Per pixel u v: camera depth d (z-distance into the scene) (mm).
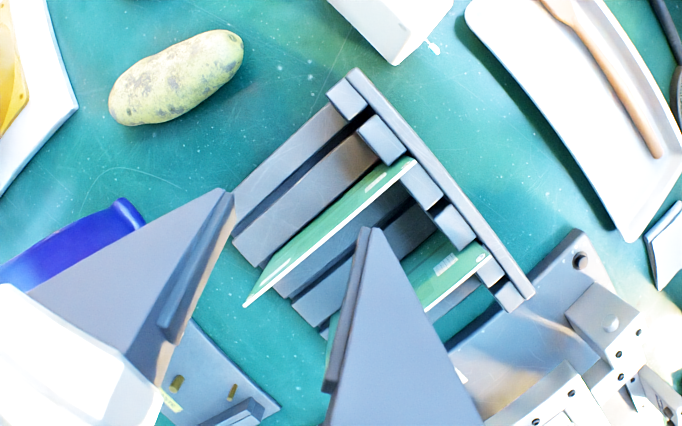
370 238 68
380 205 229
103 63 241
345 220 162
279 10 234
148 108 214
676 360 265
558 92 232
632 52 209
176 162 250
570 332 243
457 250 191
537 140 240
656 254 238
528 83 218
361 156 226
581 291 238
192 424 277
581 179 242
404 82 238
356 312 56
